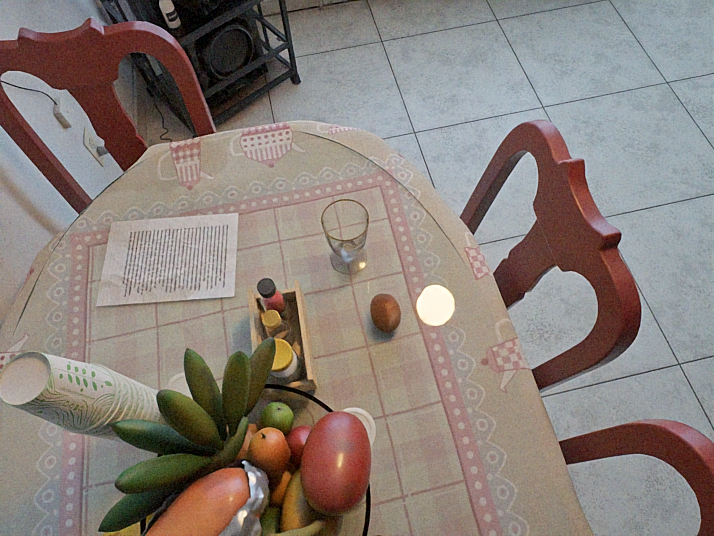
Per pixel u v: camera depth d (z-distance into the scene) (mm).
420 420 753
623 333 603
